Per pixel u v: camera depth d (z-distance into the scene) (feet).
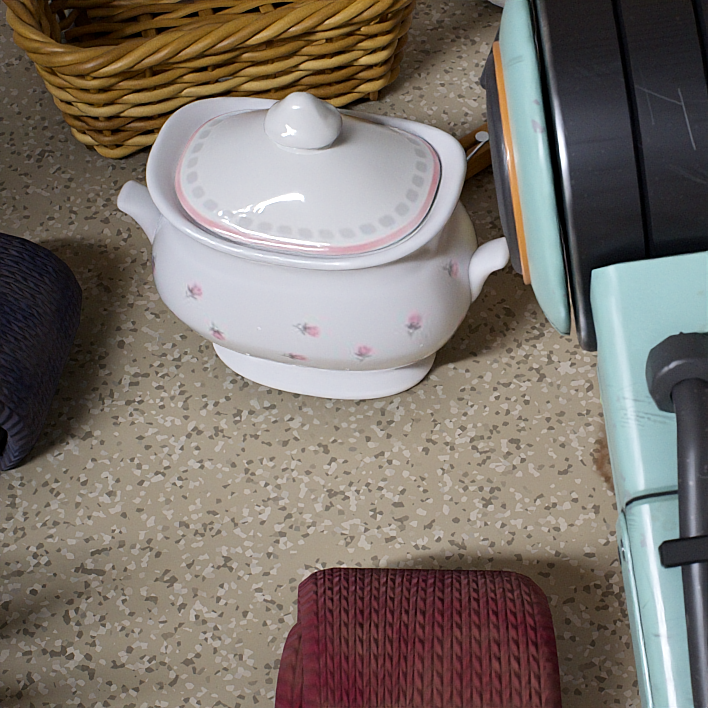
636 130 0.963
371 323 2.071
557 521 2.140
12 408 2.080
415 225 2.035
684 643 0.940
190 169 2.068
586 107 0.960
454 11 2.718
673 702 0.936
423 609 1.850
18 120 2.552
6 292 2.131
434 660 1.816
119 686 1.991
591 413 2.243
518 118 0.986
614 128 0.959
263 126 2.060
